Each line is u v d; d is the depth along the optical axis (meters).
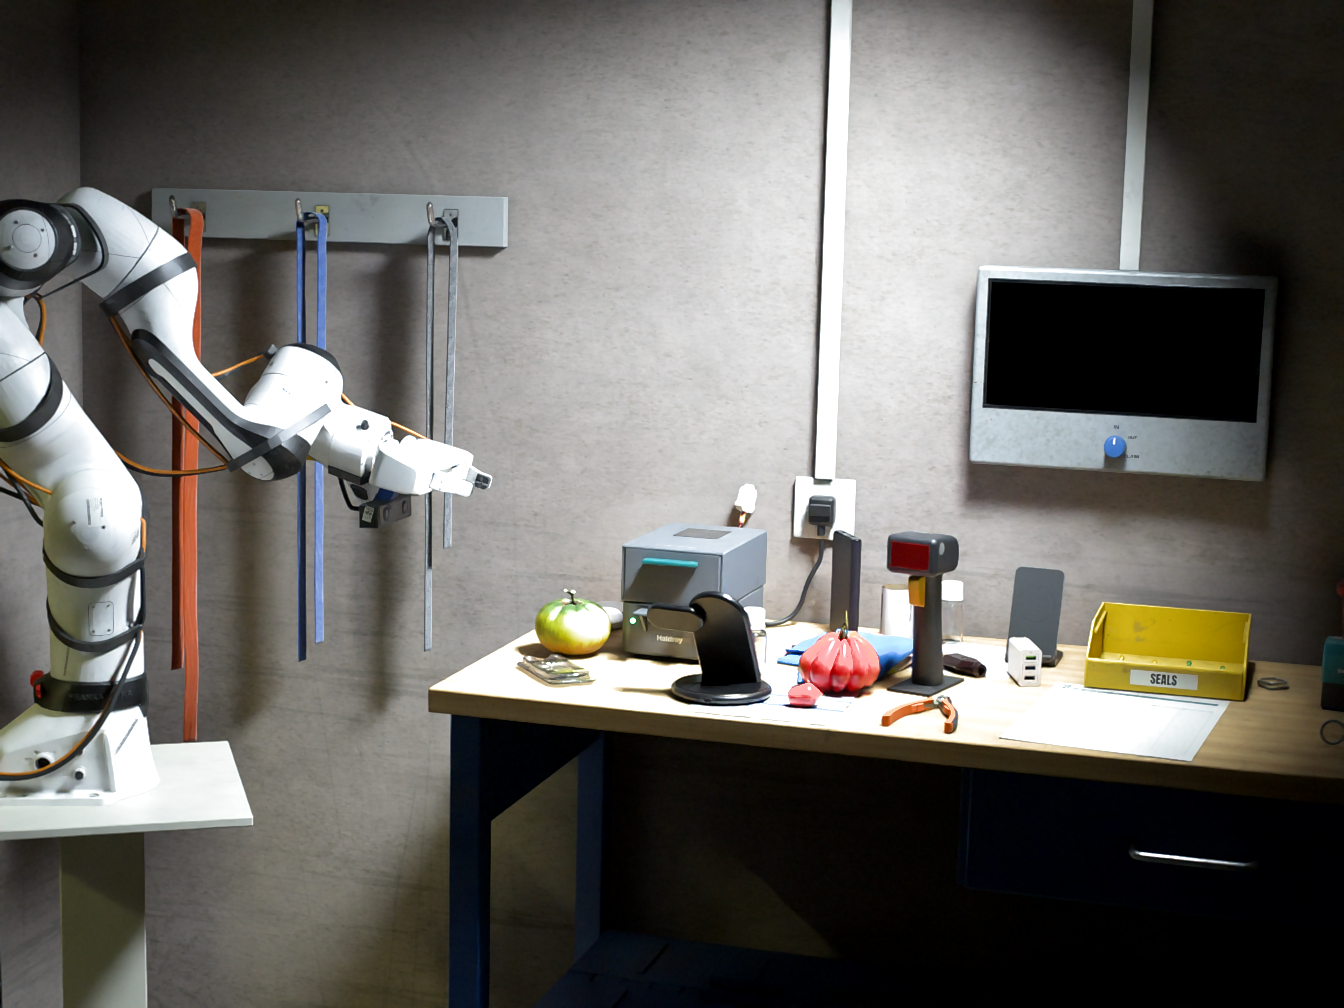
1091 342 2.703
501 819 3.087
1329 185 2.636
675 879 3.021
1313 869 2.240
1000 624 2.834
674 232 2.890
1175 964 2.828
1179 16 2.660
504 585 3.035
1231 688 2.510
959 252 2.782
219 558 3.163
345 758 3.148
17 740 2.476
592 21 2.883
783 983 2.786
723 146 2.854
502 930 3.112
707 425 2.914
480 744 2.492
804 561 2.901
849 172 2.809
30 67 3.000
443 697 2.474
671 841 3.015
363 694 3.125
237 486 3.138
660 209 2.891
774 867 2.975
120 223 2.489
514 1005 3.123
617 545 2.977
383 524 2.667
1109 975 2.857
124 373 3.167
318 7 2.996
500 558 3.031
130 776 2.509
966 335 2.794
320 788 3.167
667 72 2.862
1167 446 2.694
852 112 2.797
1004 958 2.896
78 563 2.400
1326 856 2.234
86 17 3.104
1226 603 2.744
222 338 3.111
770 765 2.956
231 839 3.224
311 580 3.124
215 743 2.752
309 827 3.182
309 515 3.110
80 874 2.517
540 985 3.106
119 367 3.168
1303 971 2.780
